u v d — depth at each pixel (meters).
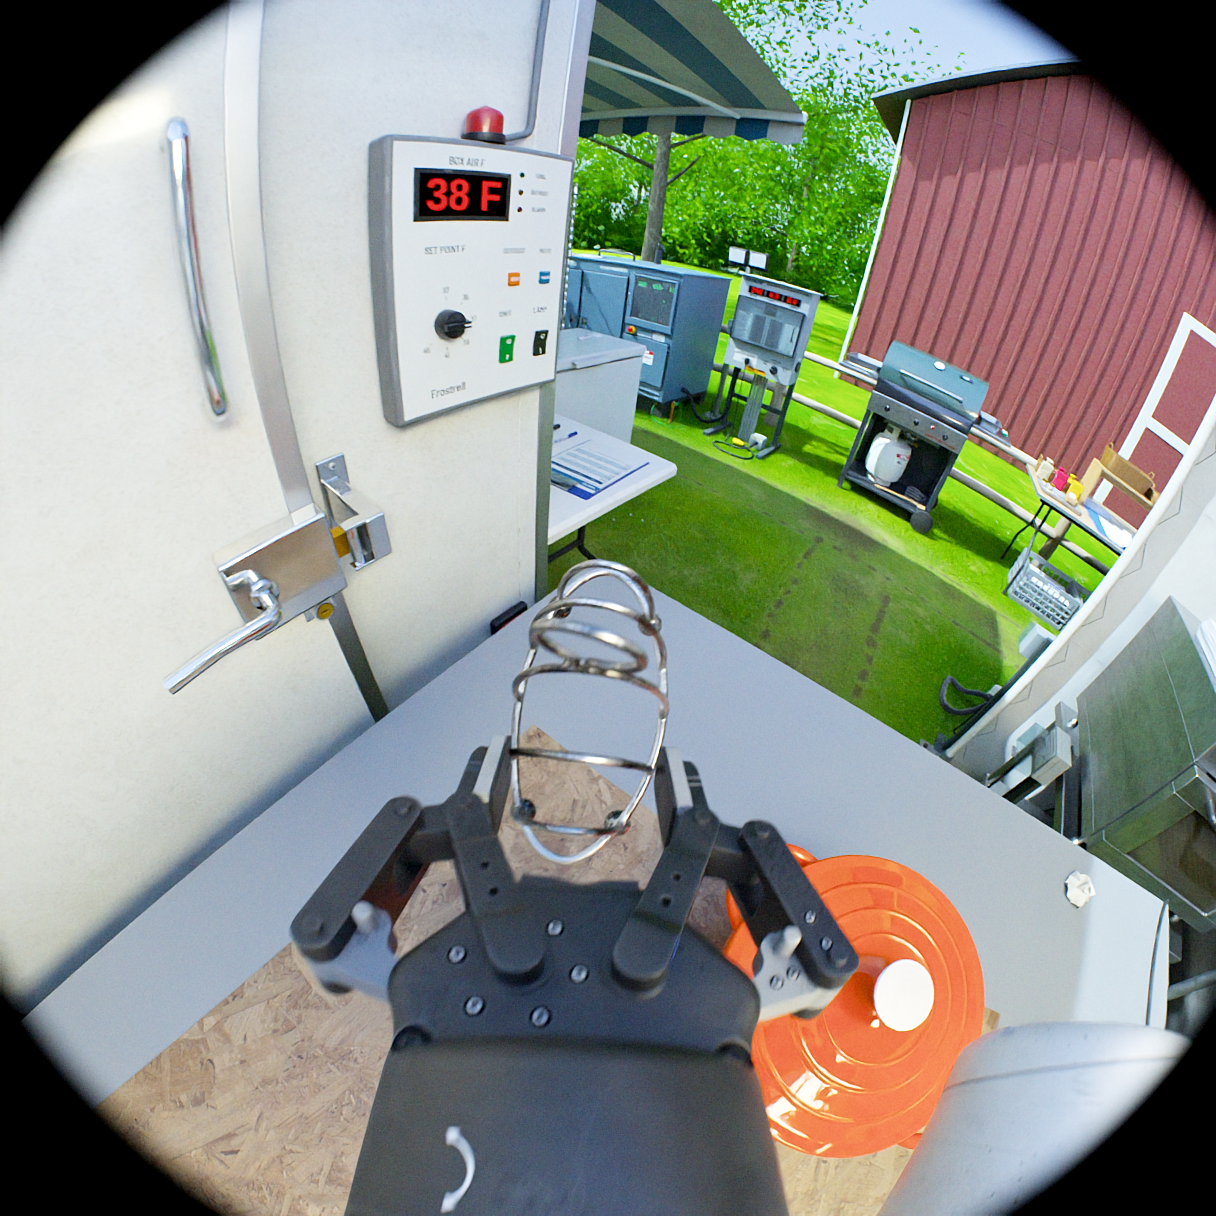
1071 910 0.401
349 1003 0.312
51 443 0.195
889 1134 0.176
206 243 0.222
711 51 0.868
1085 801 0.731
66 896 0.293
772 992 0.085
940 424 2.498
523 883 0.109
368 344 0.479
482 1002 0.074
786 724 0.623
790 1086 0.212
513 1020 0.071
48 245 0.115
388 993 0.074
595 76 1.182
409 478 0.649
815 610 2.186
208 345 0.241
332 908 0.087
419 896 0.407
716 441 3.498
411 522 0.696
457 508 0.762
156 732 0.387
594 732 0.584
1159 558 0.761
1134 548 0.783
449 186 0.379
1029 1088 0.055
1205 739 0.427
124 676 0.333
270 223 0.299
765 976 0.089
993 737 1.383
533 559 1.018
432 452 0.657
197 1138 0.153
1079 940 0.366
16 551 0.195
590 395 2.176
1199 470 0.587
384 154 0.306
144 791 0.390
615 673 0.152
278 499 0.418
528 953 0.080
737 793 0.541
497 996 0.076
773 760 0.579
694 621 0.750
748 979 0.084
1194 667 0.527
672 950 0.084
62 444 0.204
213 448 0.331
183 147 0.133
